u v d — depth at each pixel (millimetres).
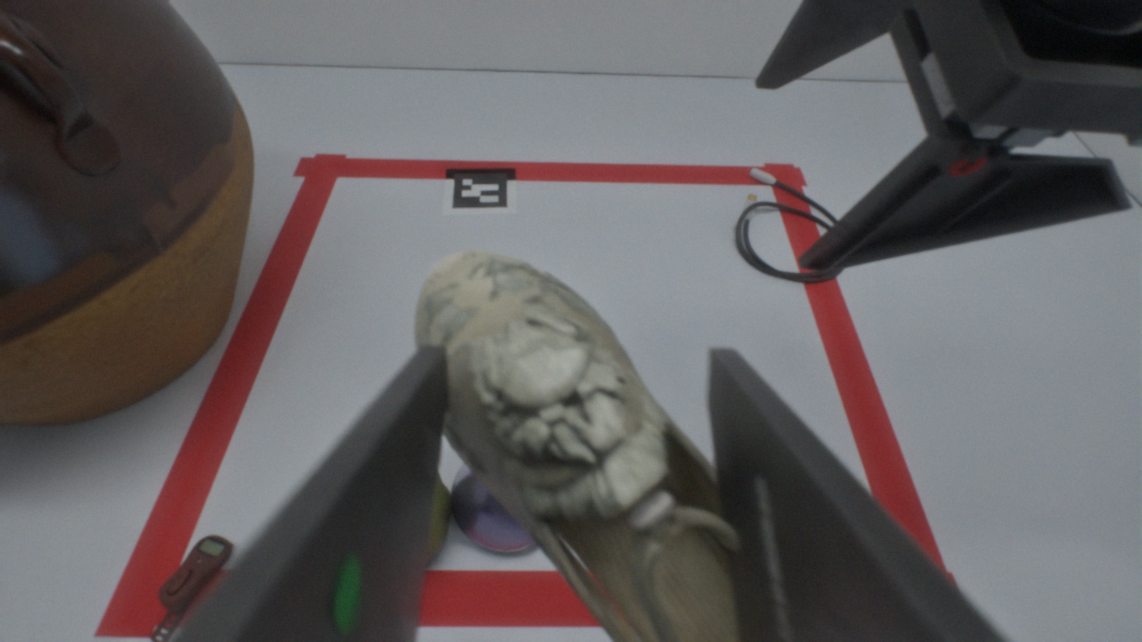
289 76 798
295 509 55
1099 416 507
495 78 812
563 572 103
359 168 682
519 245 613
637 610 127
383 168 683
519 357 96
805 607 64
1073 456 483
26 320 324
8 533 417
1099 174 204
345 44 795
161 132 356
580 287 579
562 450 93
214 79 415
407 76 808
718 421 101
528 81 810
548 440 94
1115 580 423
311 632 52
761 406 81
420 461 90
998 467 474
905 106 803
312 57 808
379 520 71
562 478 96
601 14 768
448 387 114
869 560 50
